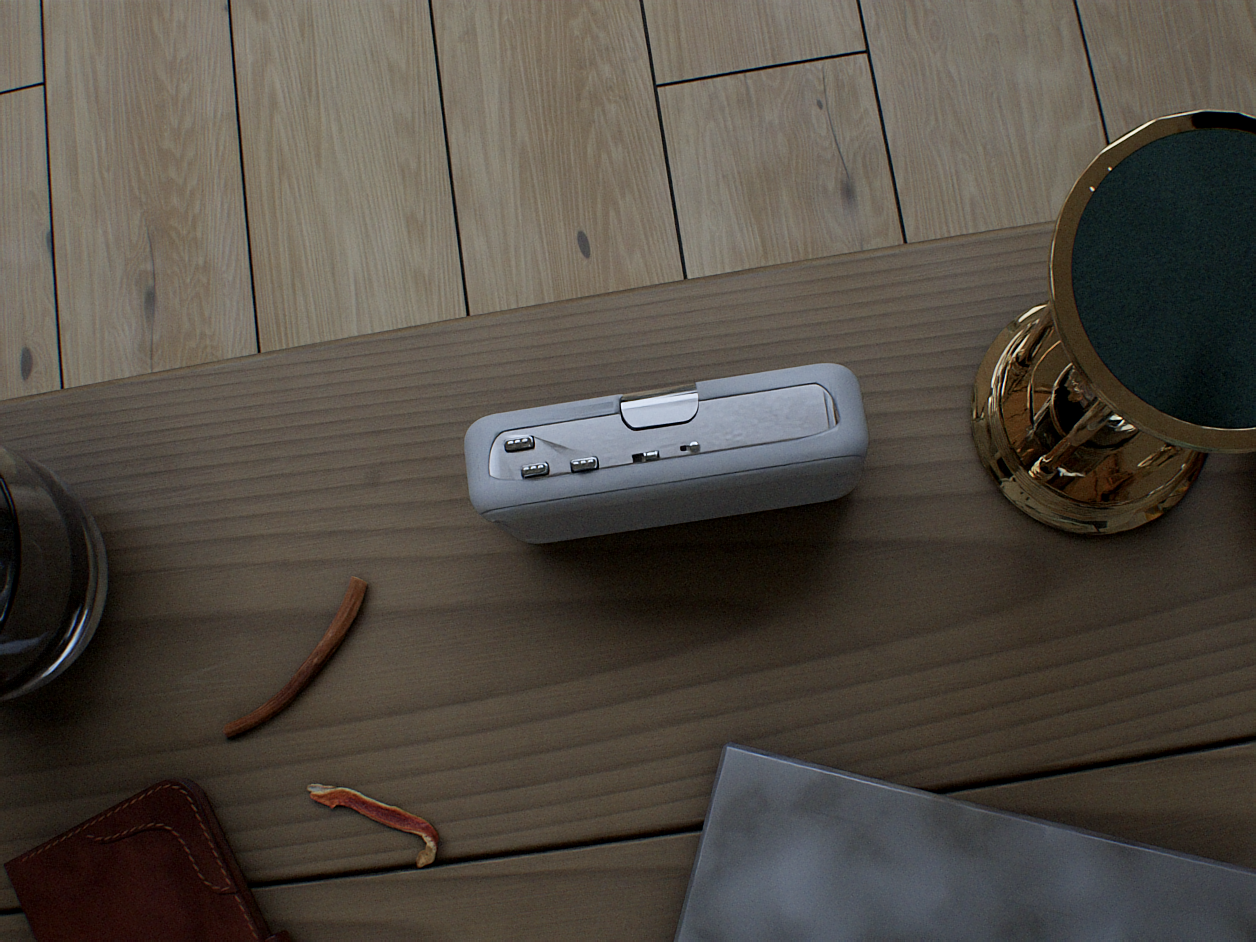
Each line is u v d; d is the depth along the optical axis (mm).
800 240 1349
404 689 534
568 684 529
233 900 515
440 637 536
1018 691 515
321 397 553
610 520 494
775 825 502
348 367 554
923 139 1352
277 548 546
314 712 536
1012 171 1340
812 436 451
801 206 1353
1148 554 517
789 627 525
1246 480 518
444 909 522
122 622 548
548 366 547
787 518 531
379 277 1380
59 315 1405
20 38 1455
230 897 515
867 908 495
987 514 525
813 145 1361
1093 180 361
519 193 1379
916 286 539
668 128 1376
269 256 1393
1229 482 518
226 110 1420
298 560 545
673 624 529
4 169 1434
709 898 501
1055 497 509
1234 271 355
